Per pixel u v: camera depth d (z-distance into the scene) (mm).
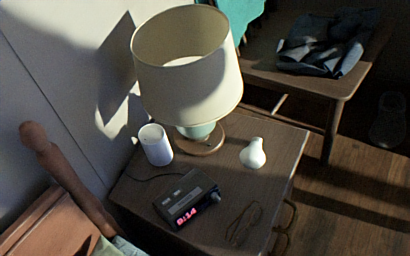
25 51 649
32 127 621
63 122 789
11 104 661
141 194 959
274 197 797
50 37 693
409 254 1046
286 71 1175
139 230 1149
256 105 1617
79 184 772
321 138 1385
